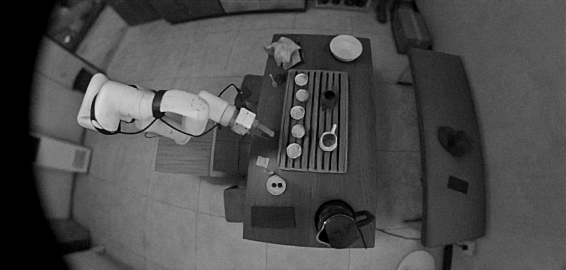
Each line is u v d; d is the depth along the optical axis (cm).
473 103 104.5
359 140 85.4
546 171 48.8
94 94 30.8
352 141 85.2
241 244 112.4
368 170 81.1
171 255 104.2
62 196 92.0
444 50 136.8
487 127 91.0
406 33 143.9
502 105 79.2
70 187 104.9
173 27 178.7
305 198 77.0
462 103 102.4
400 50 159.8
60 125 98.0
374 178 80.0
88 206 106.6
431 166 90.5
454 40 121.6
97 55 172.3
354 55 97.5
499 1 70.7
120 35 182.3
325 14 179.9
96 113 27.3
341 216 55.2
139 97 35.4
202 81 153.0
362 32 172.4
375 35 171.7
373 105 91.0
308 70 90.8
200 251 108.1
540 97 54.2
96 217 104.5
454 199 84.1
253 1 160.6
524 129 63.7
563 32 37.6
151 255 101.7
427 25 161.4
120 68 161.2
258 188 77.7
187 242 109.4
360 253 112.6
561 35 38.9
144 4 155.5
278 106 90.0
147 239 106.0
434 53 114.7
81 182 113.6
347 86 88.3
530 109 60.3
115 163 124.8
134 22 178.8
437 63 111.4
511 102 72.6
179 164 81.8
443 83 107.1
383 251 112.8
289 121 82.6
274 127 86.6
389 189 127.2
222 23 176.8
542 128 53.1
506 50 73.1
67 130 107.3
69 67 103.0
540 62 52.5
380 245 114.3
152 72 157.4
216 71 156.3
